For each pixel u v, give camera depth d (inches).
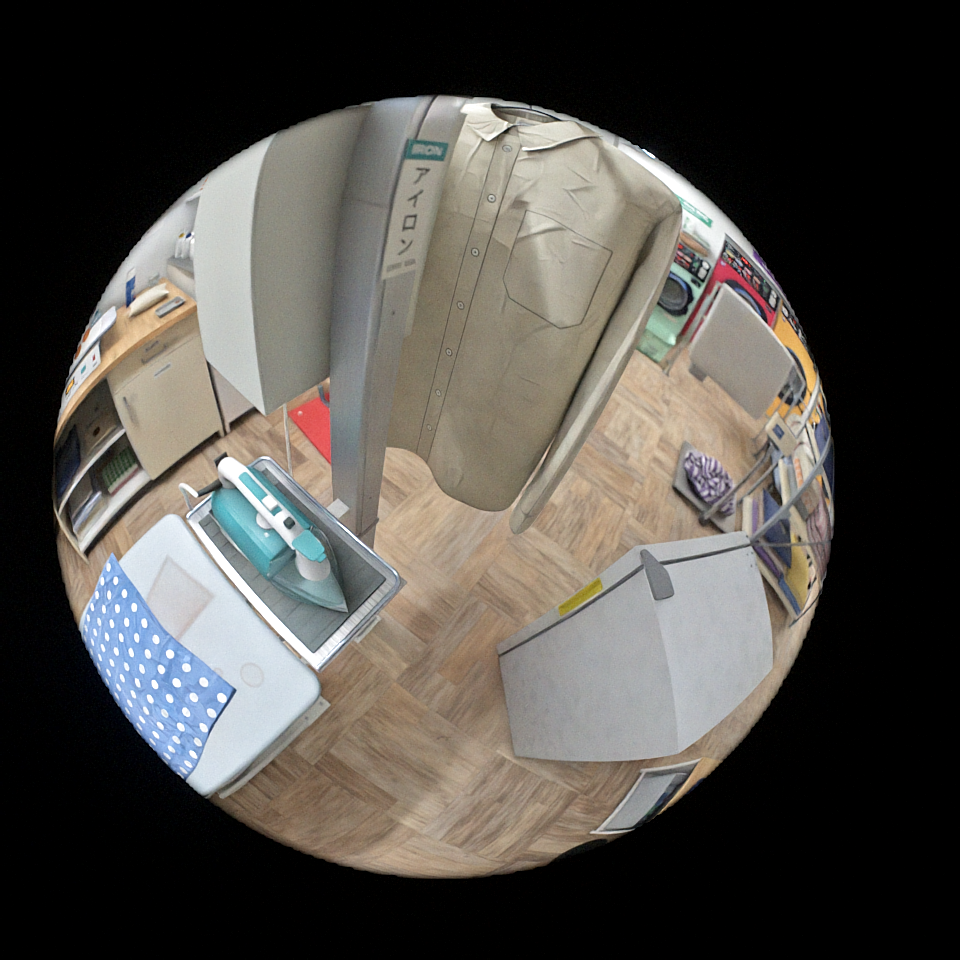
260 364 13.03
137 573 17.09
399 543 59.73
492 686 49.38
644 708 22.11
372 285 12.15
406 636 51.46
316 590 20.22
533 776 41.44
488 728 45.49
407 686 47.24
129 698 11.70
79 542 38.54
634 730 22.41
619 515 72.97
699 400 115.01
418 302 21.83
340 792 35.59
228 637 17.09
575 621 33.57
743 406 99.85
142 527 49.33
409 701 46.02
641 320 13.09
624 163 9.18
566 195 12.48
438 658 50.48
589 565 64.58
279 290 11.32
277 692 16.18
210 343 15.00
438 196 13.71
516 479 26.84
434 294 21.18
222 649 16.59
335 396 17.88
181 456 55.45
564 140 9.67
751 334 81.50
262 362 13.05
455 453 27.80
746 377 92.61
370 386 16.50
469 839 33.23
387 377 17.01
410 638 51.40
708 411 112.52
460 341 22.45
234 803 27.49
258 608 19.32
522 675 43.59
